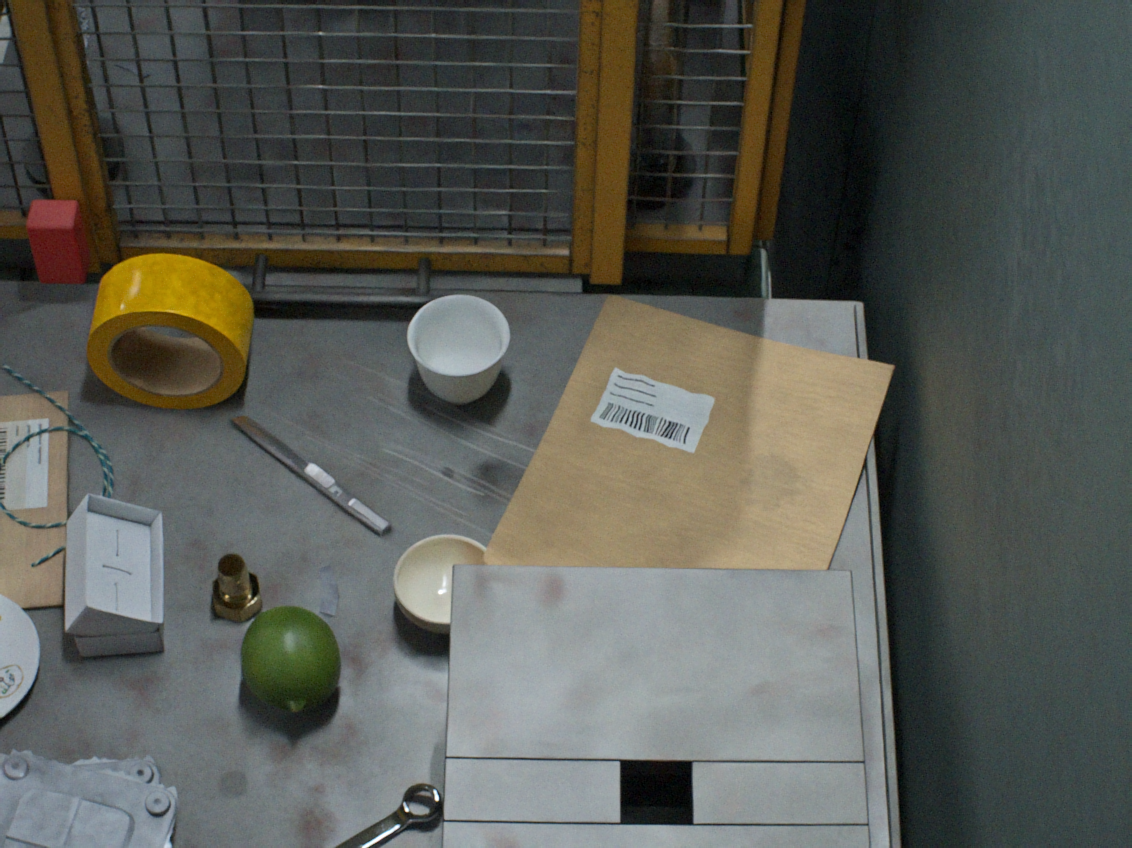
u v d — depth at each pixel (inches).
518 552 57.54
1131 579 37.37
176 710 55.89
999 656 48.49
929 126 59.62
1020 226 47.44
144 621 55.64
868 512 59.88
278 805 54.43
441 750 55.46
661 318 63.42
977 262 52.39
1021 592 46.42
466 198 66.08
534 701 50.28
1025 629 45.88
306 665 54.38
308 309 63.52
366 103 68.27
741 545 58.97
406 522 59.39
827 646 51.29
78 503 59.46
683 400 61.71
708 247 64.53
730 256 66.37
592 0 55.35
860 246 73.15
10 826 52.63
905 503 62.45
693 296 67.21
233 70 69.01
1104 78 39.94
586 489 59.74
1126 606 37.64
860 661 57.23
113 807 53.06
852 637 51.44
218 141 67.23
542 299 63.93
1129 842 36.66
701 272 67.00
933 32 59.09
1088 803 39.71
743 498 59.84
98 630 55.81
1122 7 38.57
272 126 67.63
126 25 70.14
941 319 57.26
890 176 66.69
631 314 63.47
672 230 64.41
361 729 55.74
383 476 60.23
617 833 48.40
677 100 60.07
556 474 59.89
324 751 55.34
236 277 64.15
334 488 59.68
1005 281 48.99
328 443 60.82
